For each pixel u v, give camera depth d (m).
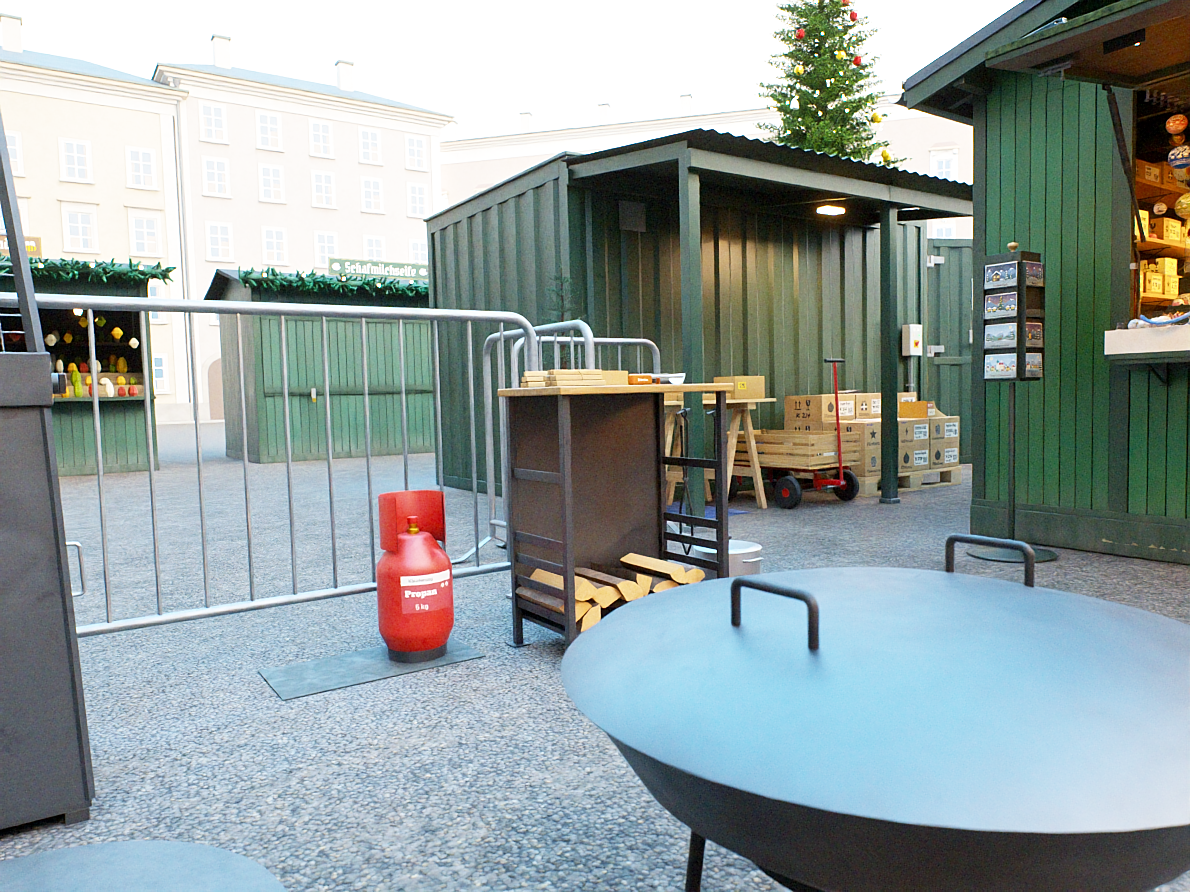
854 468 6.106
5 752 1.529
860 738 0.682
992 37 3.865
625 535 2.903
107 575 2.307
